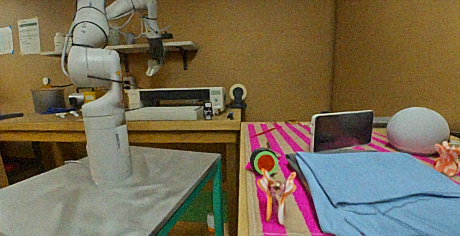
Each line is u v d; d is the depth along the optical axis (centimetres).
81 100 117.2
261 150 26.7
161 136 74.4
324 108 125.9
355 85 96.6
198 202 112.3
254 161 25.3
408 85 63.4
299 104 126.3
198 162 54.5
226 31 120.2
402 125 31.8
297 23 117.0
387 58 73.2
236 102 111.7
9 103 137.9
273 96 126.2
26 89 134.8
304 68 121.9
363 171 21.4
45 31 125.8
